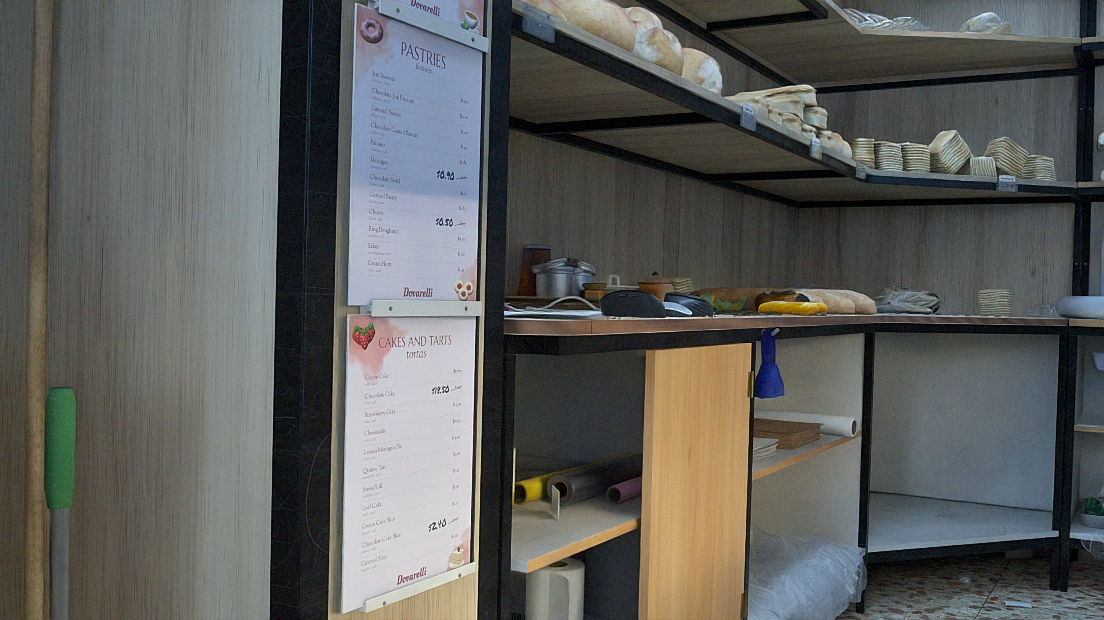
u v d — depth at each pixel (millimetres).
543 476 1936
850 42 3591
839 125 4239
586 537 1629
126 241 1240
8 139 1367
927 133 4061
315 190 1094
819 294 2963
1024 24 3877
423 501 1247
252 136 1129
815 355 3158
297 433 1093
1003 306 3644
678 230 3313
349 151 1140
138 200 1229
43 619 1330
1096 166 3754
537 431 2440
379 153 1158
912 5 4088
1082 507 3539
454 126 1277
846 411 3110
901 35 3475
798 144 2687
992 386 3764
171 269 1198
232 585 1147
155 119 1213
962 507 3723
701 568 1963
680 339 1843
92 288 1274
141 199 1226
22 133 1350
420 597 1276
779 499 3217
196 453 1177
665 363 1791
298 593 1093
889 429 3954
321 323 1108
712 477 1996
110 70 1256
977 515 3586
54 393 1054
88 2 1278
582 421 2377
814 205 4266
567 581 1849
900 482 3933
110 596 1258
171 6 1198
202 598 1173
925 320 3129
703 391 1943
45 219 1273
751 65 3785
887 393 3957
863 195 3982
